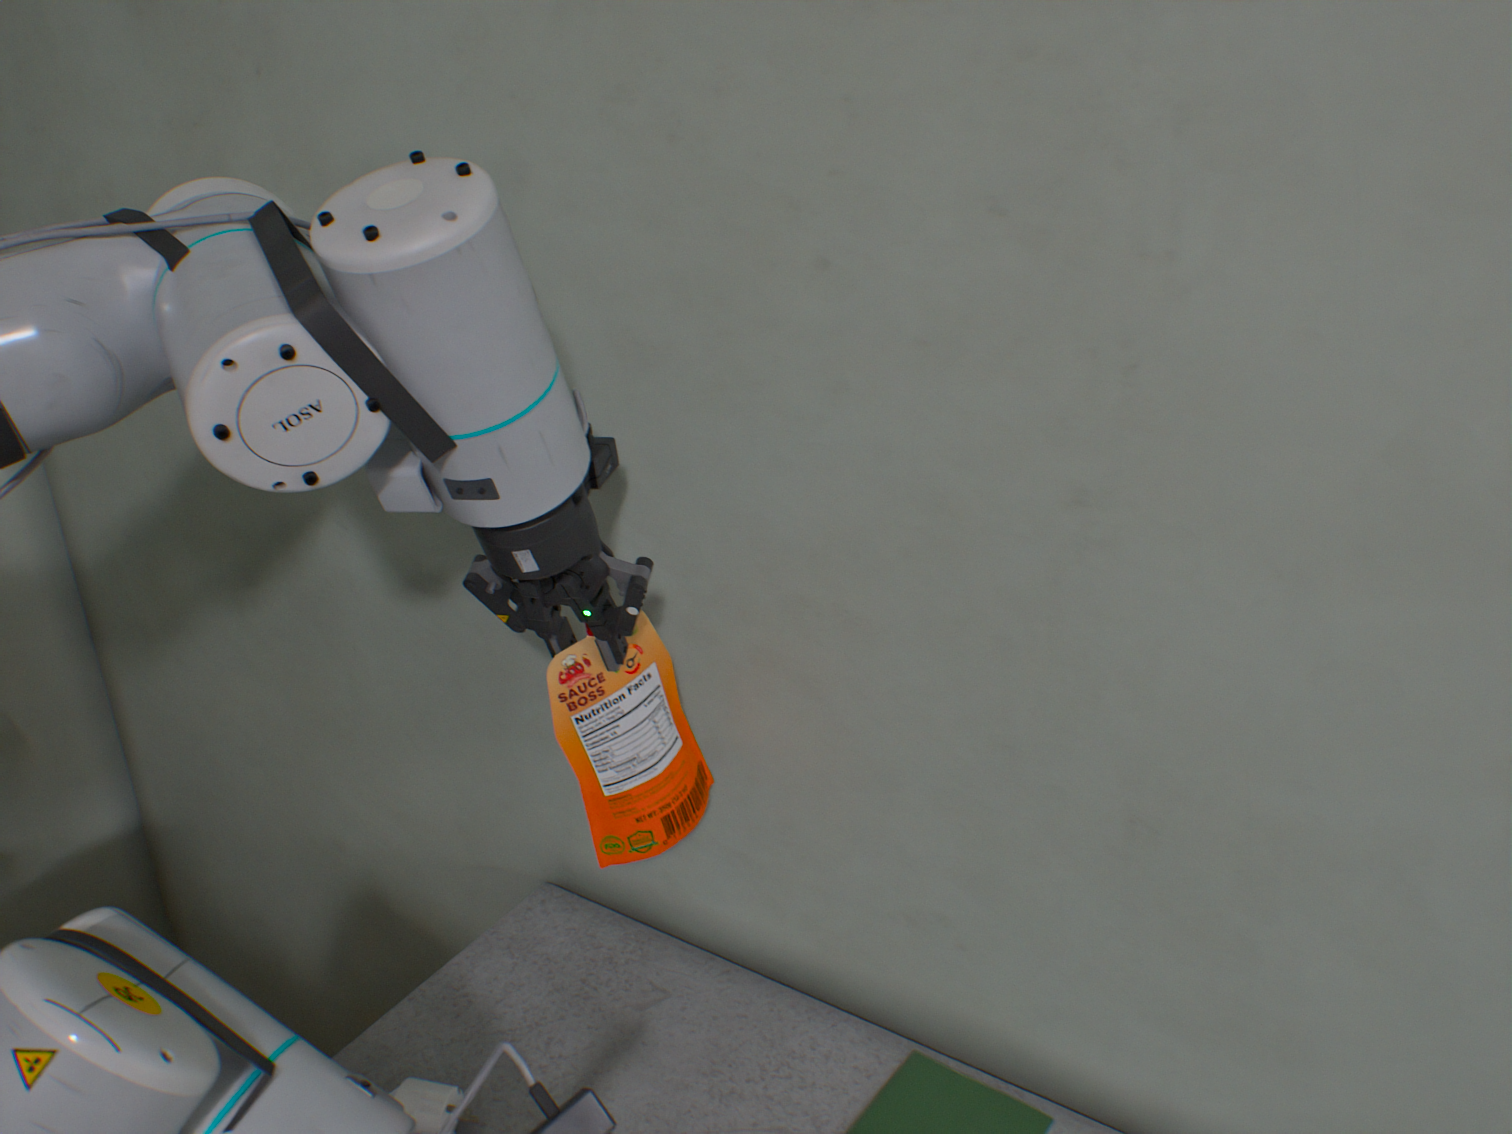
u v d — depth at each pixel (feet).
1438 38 1.906
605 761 2.920
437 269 1.924
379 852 4.539
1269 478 2.289
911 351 2.598
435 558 3.728
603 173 2.865
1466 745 2.271
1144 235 2.253
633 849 3.038
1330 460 2.219
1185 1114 2.940
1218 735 2.535
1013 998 3.103
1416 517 2.175
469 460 2.193
